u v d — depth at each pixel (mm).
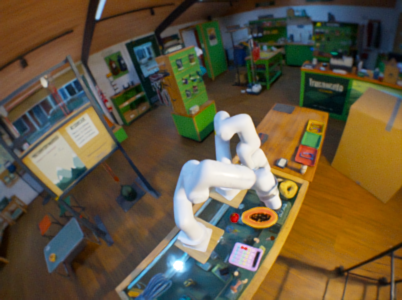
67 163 1429
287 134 1246
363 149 1328
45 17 1188
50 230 2194
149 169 2799
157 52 4702
